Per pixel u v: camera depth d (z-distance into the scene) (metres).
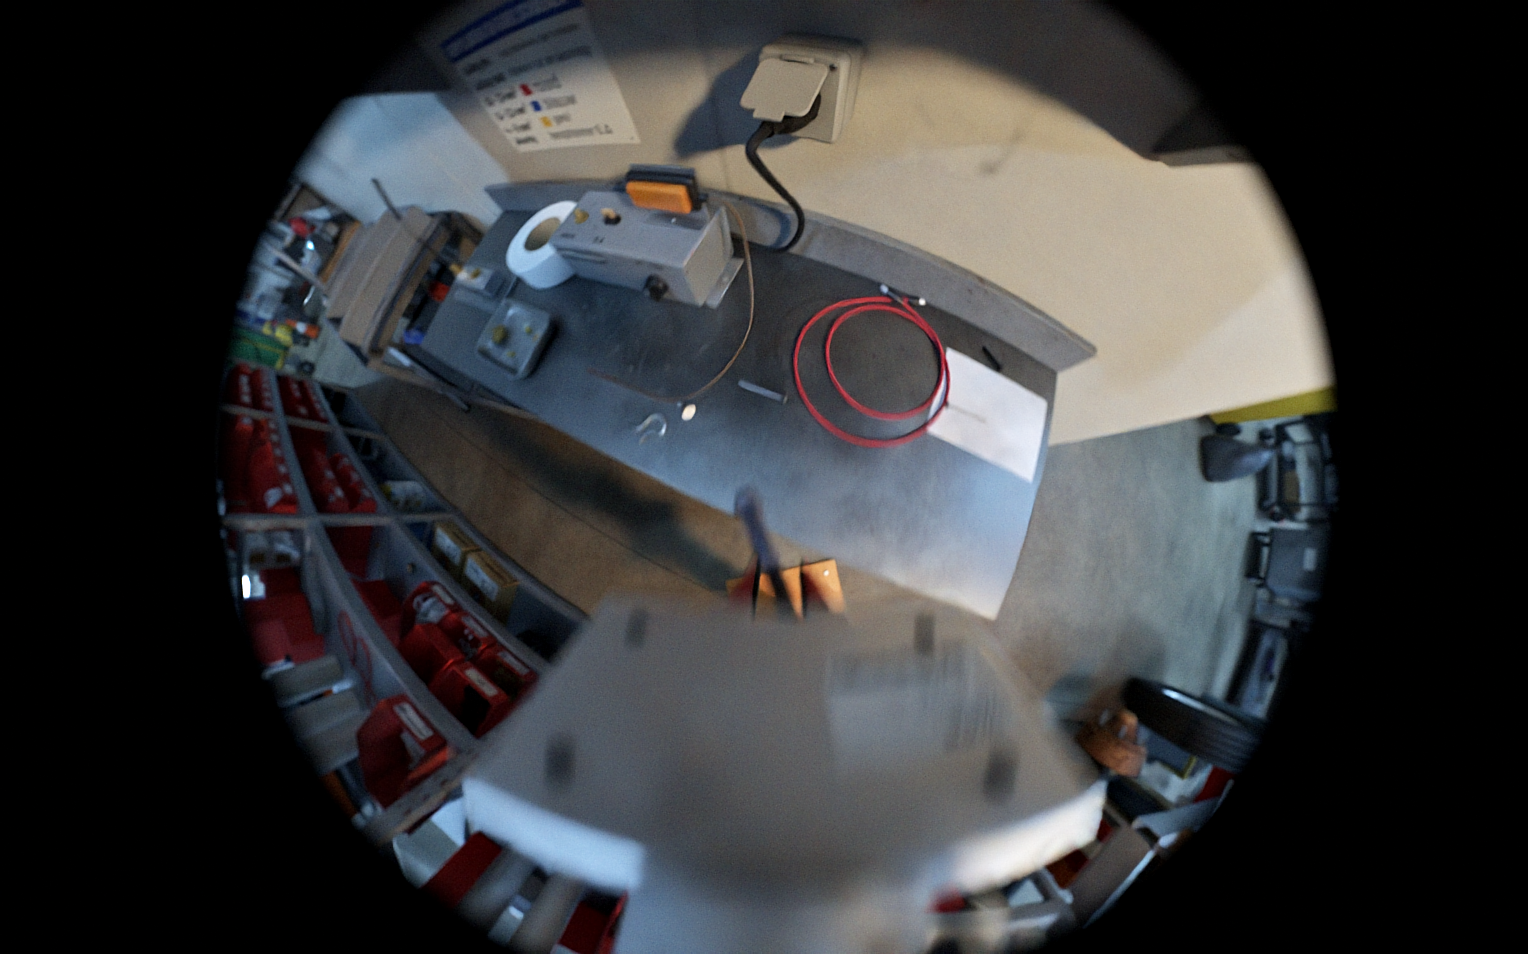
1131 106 0.071
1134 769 0.465
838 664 0.061
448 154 0.288
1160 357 0.219
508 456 1.301
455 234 0.631
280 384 0.807
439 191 0.405
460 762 0.333
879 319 0.356
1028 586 1.112
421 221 0.399
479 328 0.390
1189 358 0.190
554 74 0.170
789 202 0.237
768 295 0.366
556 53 0.145
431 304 0.856
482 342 0.363
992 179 0.184
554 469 1.279
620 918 0.259
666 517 1.227
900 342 0.350
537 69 0.160
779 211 0.309
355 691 0.378
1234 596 0.937
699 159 0.281
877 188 0.250
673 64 0.166
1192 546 1.045
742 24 0.124
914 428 0.335
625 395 0.356
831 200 0.288
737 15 0.117
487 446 1.317
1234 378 0.157
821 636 0.070
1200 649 0.923
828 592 1.148
